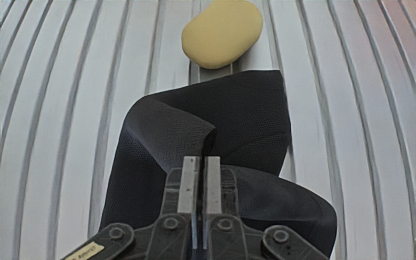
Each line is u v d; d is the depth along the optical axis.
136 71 0.298
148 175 0.245
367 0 0.339
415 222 0.227
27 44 0.326
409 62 0.296
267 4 0.349
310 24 0.318
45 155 0.263
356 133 0.262
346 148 0.256
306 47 0.304
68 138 0.271
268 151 0.254
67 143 0.269
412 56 0.300
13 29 0.341
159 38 0.330
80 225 0.235
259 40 0.309
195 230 0.112
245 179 0.166
